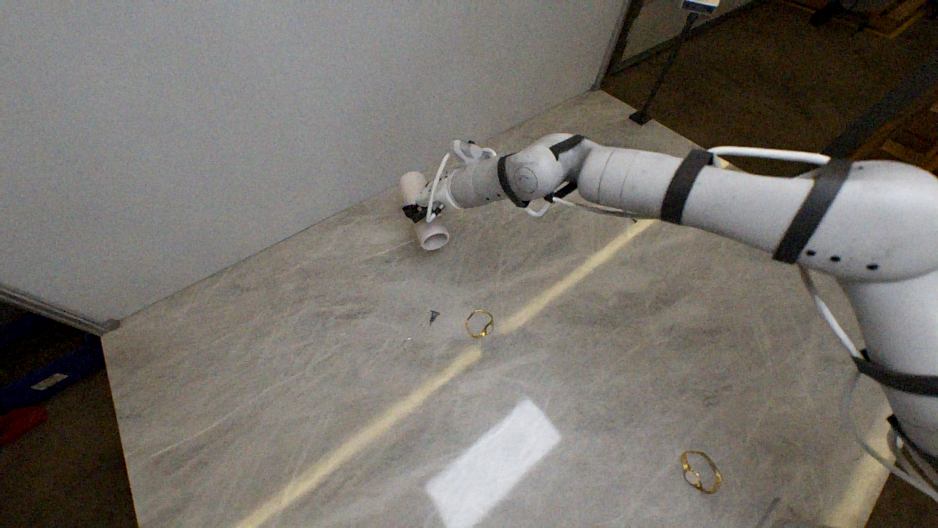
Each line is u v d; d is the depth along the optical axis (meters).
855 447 0.626
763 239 0.293
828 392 0.681
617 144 1.104
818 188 0.258
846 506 0.576
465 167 0.543
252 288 0.782
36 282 0.586
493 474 0.590
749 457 0.614
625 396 0.668
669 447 0.620
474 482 0.583
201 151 0.605
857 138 1.725
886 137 2.207
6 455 1.228
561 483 0.585
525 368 0.694
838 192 0.251
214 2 0.484
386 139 0.845
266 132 0.653
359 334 0.726
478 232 0.888
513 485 0.582
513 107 1.071
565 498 0.574
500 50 0.877
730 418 0.649
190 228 0.690
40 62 0.424
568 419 0.642
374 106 0.760
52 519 1.130
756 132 2.406
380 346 0.713
